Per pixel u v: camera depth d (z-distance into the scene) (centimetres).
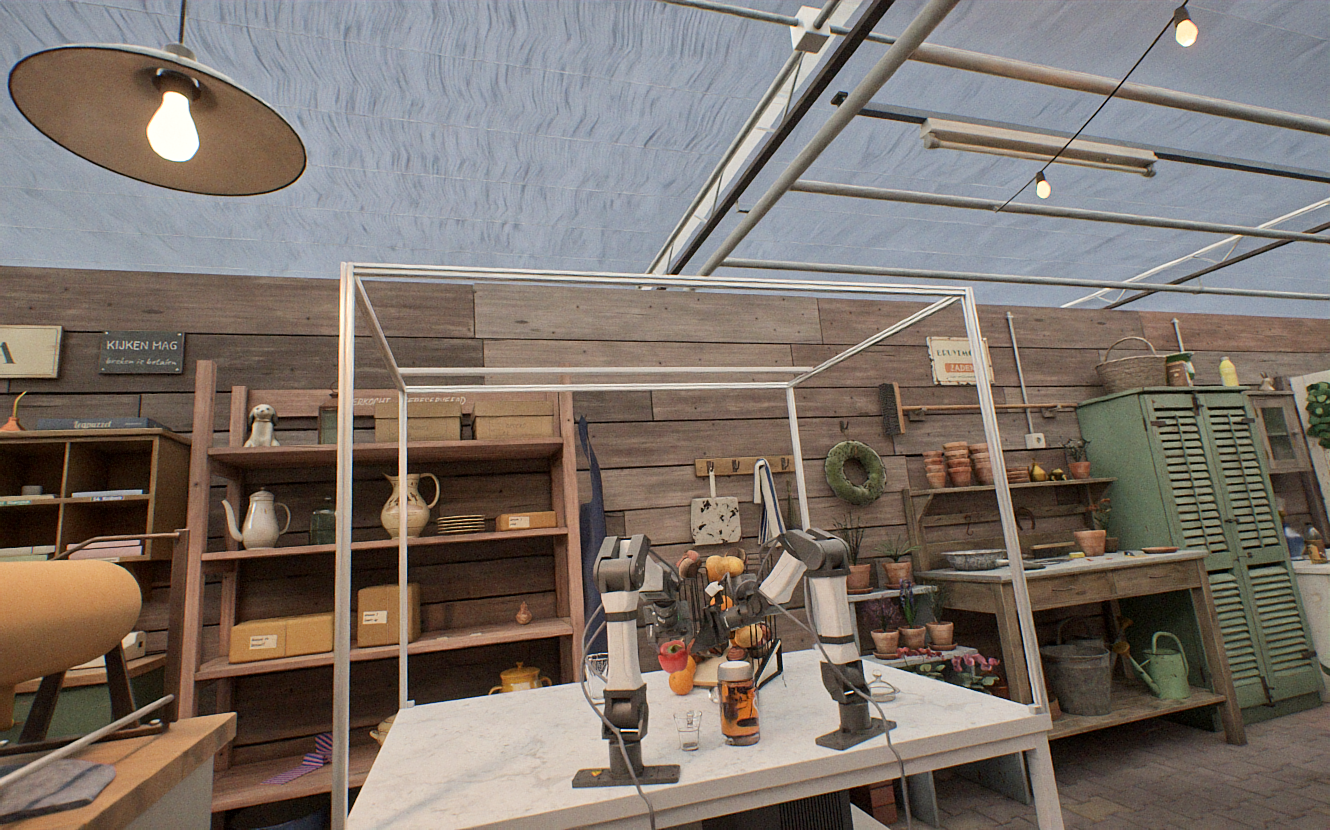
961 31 237.8
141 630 211.7
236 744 226.5
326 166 287.9
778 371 228.9
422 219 341.0
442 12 210.4
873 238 407.5
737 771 119.8
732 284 139.9
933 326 359.8
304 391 254.9
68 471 207.1
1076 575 284.6
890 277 476.5
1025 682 264.9
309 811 220.8
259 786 201.2
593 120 271.7
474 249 379.9
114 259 357.6
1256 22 244.8
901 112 248.6
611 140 286.3
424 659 249.6
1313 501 418.9
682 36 228.7
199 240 343.9
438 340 276.8
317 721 235.0
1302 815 227.2
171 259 361.9
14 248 336.8
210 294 254.2
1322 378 418.3
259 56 223.0
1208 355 423.4
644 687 125.9
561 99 256.3
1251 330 442.3
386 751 149.5
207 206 312.2
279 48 220.5
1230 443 353.6
